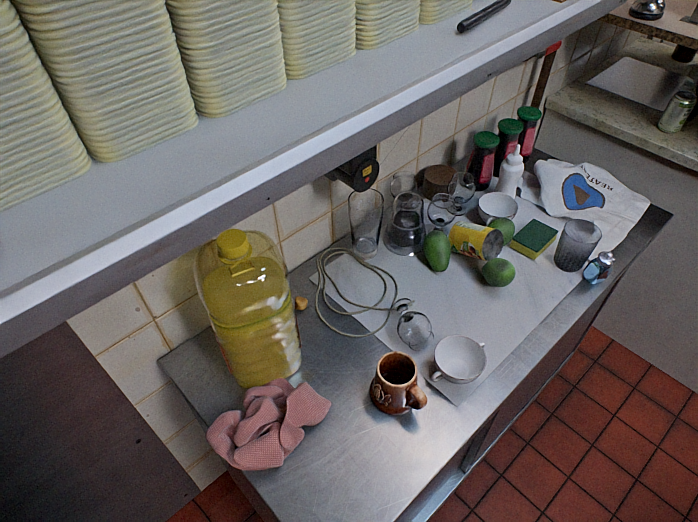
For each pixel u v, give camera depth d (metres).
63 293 0.383
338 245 1.180
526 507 1.558
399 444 0.848
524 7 0.740
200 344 0.993
